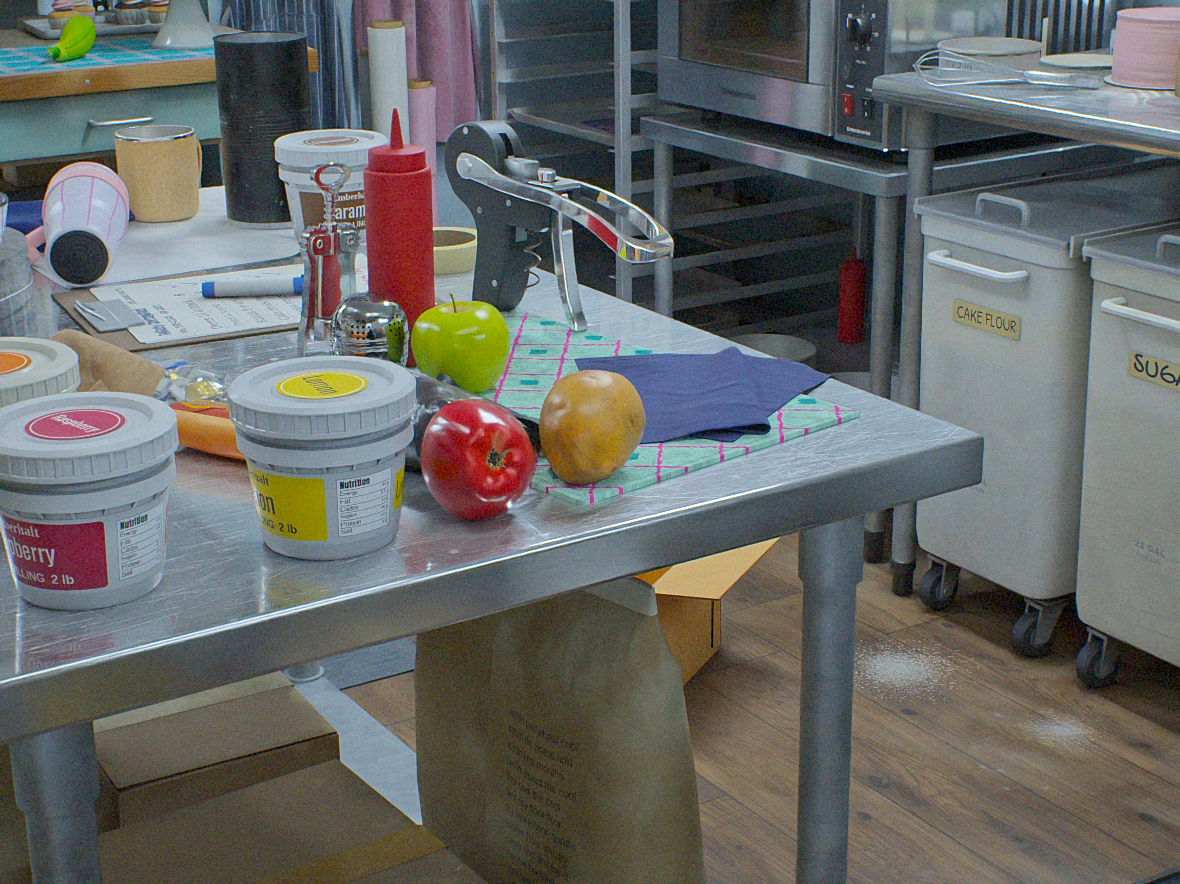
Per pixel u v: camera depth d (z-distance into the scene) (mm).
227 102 2080
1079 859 2574
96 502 1120
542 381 1562
